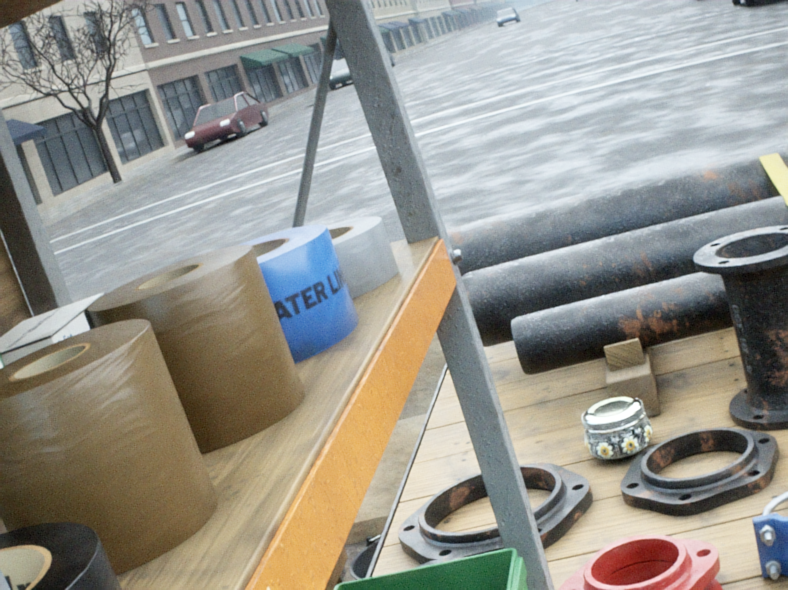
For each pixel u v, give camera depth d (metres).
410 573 1.221
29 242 1.190
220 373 0.677
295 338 0.815
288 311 0.809
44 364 0.591
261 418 0.693
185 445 0.575
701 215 2.420
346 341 0.830
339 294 0.841
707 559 1.499
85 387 0.528
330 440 0.650
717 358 2.338
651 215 2.652
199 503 0.577
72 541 0.463
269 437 0.678
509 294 2.505
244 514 0.574
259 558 0.525
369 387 0.744
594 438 2.016
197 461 0.585
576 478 1.963
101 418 0.534
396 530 2.081
